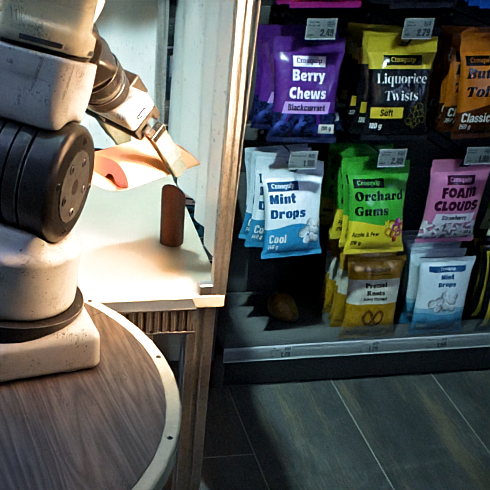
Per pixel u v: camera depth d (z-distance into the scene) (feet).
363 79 6.783
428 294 7.970
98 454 2.797
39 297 2.992
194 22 5.027
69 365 3.121
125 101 3.926
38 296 2.987
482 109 6.815
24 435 2.861
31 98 2.737
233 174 4.139
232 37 3.816
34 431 2.880
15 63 2.711
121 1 5.574
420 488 7.222
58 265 2.975
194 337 4.677
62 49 2.702
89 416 2.955
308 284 8.843
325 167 8.134
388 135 6.836
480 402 8.233
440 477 7.343
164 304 4.439
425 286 7.943
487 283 8.086
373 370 8.443
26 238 2.891
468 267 7.956
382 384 8.414
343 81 7.150
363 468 7.400
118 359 3.239
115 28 5.657
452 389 8.388
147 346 3.324
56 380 3.117
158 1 5.533
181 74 5.670
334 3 6.178
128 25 5.673
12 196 2.802
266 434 7.726
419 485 7.251
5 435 2.858
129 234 5.048
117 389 3.087
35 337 3.035
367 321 7.990
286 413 7.985
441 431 7.852
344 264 7.916
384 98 6.661
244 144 7.878
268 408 8.036
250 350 7.923
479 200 7.443
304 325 8.280
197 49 5.063
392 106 6.682
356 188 7.154
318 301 8.560
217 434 7.701
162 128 4.017
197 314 4.598
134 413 2.978
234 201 4.241
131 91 3.933
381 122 6.744
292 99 6.555
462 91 6.780
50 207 2.801
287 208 7.061
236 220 8.302
